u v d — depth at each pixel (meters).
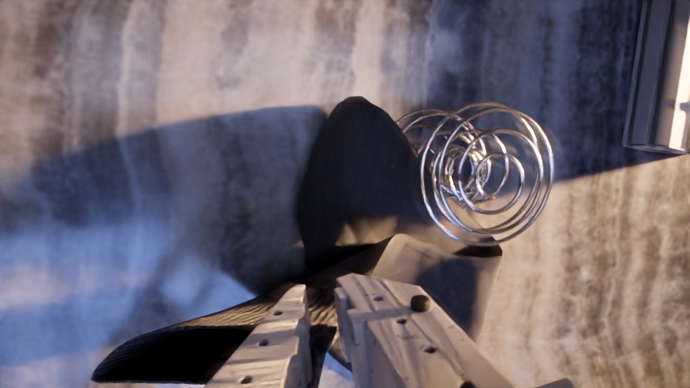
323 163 0.194
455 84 0.220
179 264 0.204
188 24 0.192
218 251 0.206
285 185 0.209
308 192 0.198
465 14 0.217
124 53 0.188
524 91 0.229
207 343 0.143
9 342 0.193
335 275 0.158
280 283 0.214
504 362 0.246
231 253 0.208
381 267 0.213
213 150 0.201
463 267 0.220
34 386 0.197
